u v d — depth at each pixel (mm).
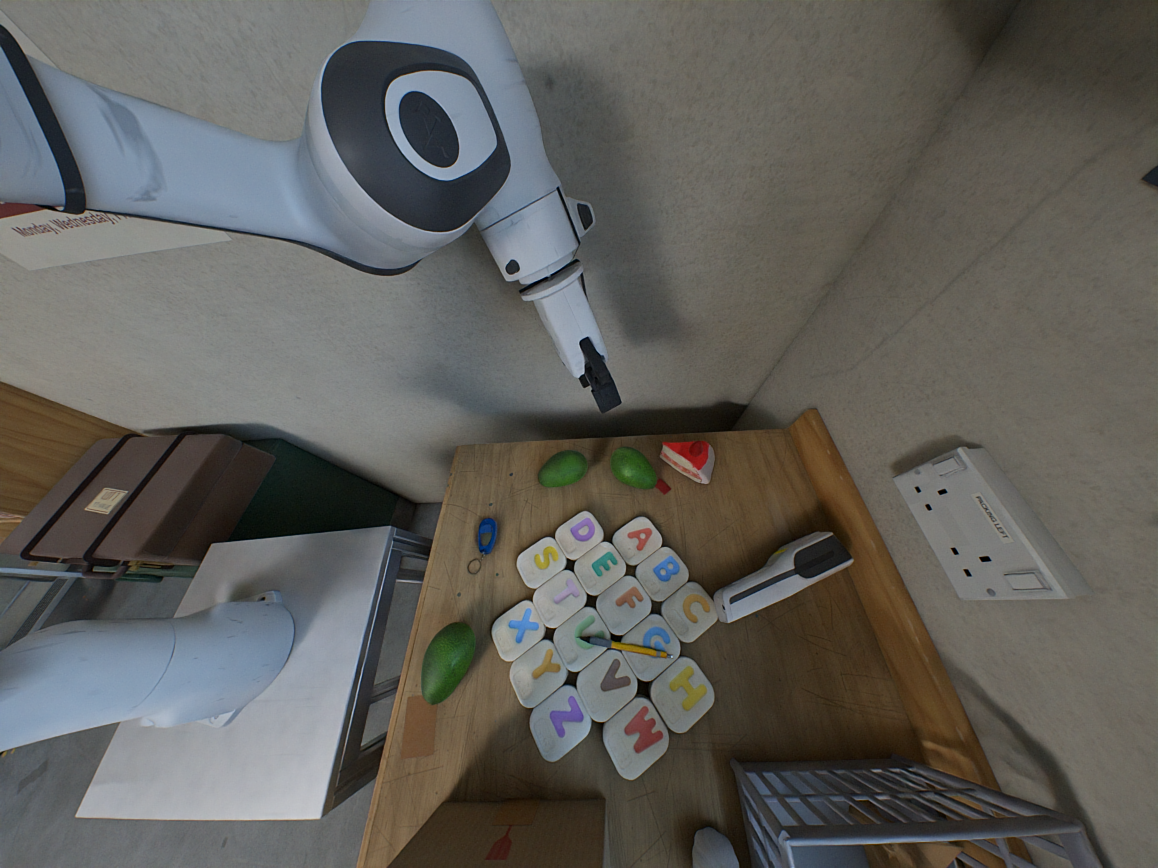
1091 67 200
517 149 209
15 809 1024
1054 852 210
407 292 483
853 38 256
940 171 309
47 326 526
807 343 539
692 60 271
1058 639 238
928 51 261
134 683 300
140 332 545
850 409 451
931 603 343
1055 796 236
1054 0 213
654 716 368
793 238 411
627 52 267
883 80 278
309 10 242
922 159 325
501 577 491
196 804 361
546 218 238
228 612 410
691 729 373
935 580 338
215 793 365
